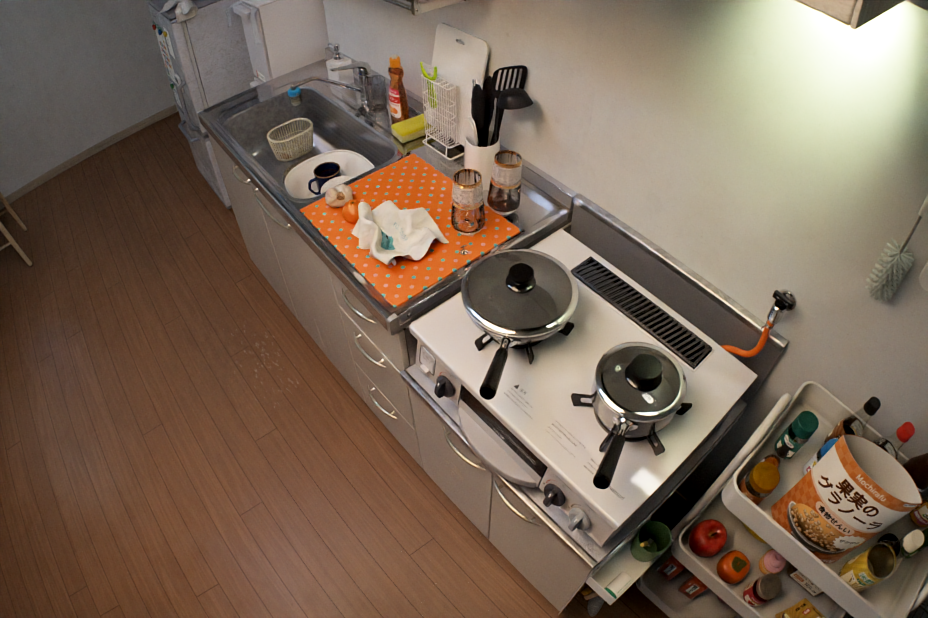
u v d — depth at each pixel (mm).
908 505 596
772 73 808
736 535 1139
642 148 1134
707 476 1473
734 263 1079
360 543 1608
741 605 983
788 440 905
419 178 1490
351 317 1447
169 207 2735
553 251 1295
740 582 1058
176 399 1955
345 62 1810
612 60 1074
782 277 992
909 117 639
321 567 1550
